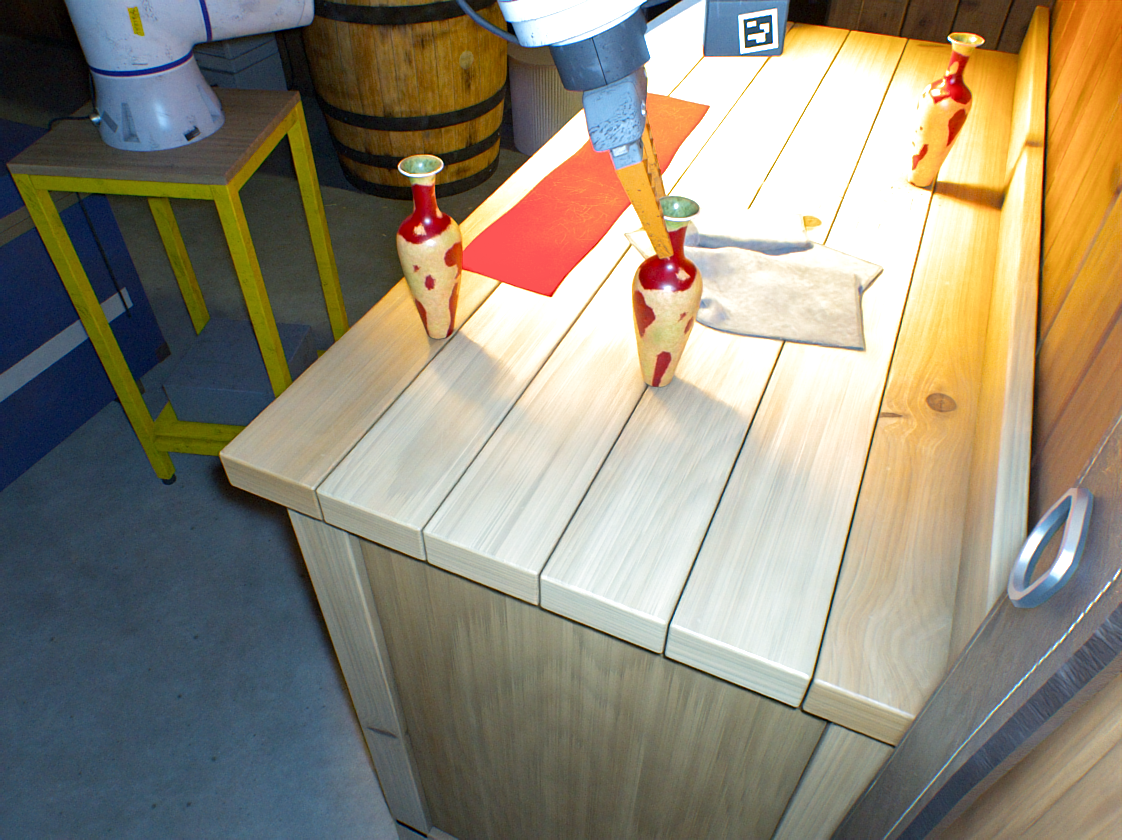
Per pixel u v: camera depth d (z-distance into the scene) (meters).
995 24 2.229
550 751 0.793
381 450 0.629
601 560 0.554
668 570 0.548
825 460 0.623
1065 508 0.224
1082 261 0.574
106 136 1.311
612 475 0.611
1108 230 0.529
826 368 0.702
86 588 1.587
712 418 0.656
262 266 2.418
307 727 1.383
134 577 1.606
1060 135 0.810
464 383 0.687
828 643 0.508
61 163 1.275
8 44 3.790
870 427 0.649
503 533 0.570
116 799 1.295
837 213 0.910
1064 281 0.604
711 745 0.655
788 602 0.530
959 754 0.240
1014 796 0.384
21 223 1.567
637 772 0.742
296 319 2.226
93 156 1.293
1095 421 0.437
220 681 1.444
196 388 1.641
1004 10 2.201
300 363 1.754
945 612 0.524
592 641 0.631
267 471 0.614
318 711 1.404
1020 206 0.771
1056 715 0.189
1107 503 0.202
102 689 1.432
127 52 1.225
